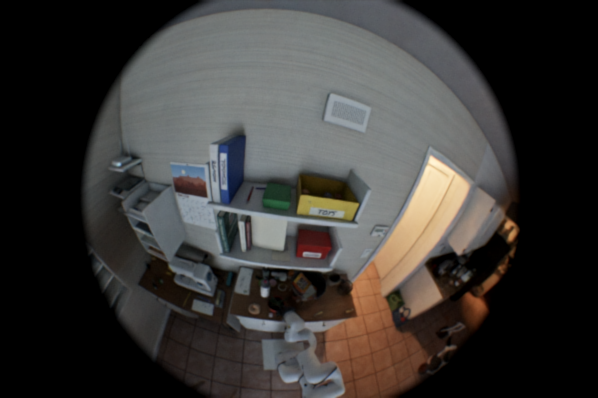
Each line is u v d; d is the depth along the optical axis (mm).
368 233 983
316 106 569
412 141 642
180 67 370
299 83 510
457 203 979
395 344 1084
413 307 1318
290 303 905
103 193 373
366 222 925
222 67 429
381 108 562
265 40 380
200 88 465
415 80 452
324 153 685
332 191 759
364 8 205
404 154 685
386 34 311
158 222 598
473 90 279
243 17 284
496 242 906
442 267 1283
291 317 588
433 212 1367
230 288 1046
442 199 1240
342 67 466
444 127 571
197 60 376
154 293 669
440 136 607
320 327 1105
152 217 542
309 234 826
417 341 1025
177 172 673
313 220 581
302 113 584
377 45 378
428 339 988
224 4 193
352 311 923
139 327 429
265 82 499
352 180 693
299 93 535
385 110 566
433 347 828
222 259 1093
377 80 487
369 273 2285
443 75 359
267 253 793
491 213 636
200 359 672
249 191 664
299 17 313
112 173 442
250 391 530
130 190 524
